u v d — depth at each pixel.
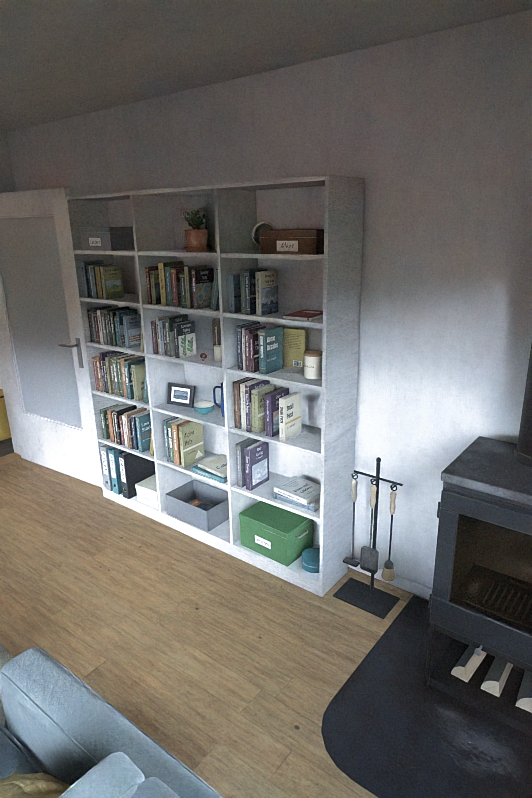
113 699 2.143
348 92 2.264
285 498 2.730
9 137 3.869
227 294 2.619
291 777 1.826
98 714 1.379
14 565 3.012
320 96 2.345
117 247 3.081
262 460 2.896
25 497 3.774
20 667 1.533
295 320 2.373
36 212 3.438
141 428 3.341
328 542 2.648
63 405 3.887
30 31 1.910
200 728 2.011
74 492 3.830
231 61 2.312
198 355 2.995
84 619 2.585
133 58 2.241
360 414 2.645
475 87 1.970
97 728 1.341
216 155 2.774
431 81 2.056
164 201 2.964
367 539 2.820
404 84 2.119
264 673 2.251
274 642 2.417
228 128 2.685
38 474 4.123
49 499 3.738
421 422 2.454
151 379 3.121
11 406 4.337
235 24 1.886
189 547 3.145
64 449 4.007
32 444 4.244
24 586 2.833
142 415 3.328
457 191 2.101
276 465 3.047
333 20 1.868
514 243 2.025
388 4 1.741
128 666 2.302
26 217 3.516
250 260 2.708
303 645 2.396
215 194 2.450
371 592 2.711
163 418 3.252
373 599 2.660
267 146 2.574
